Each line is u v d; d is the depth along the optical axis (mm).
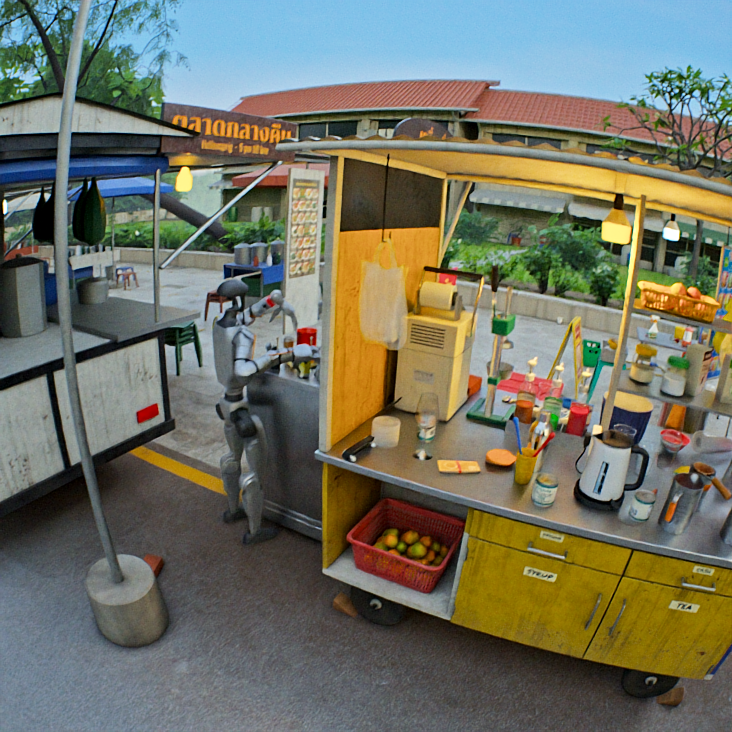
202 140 2462
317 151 1293
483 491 1548
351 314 1700
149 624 1685
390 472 1632
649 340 4115
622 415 1858
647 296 1542
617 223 1520
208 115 2436
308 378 2285
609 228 1543
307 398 2252
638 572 1316
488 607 1603
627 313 1470
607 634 1418
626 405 2040
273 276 6801
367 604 1979
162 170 2407
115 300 3217
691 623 1263
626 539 1302
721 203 1217
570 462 1748
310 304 4125
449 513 2147
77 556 2101
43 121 1534
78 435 1464
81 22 996
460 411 2143
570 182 1816
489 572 1559
